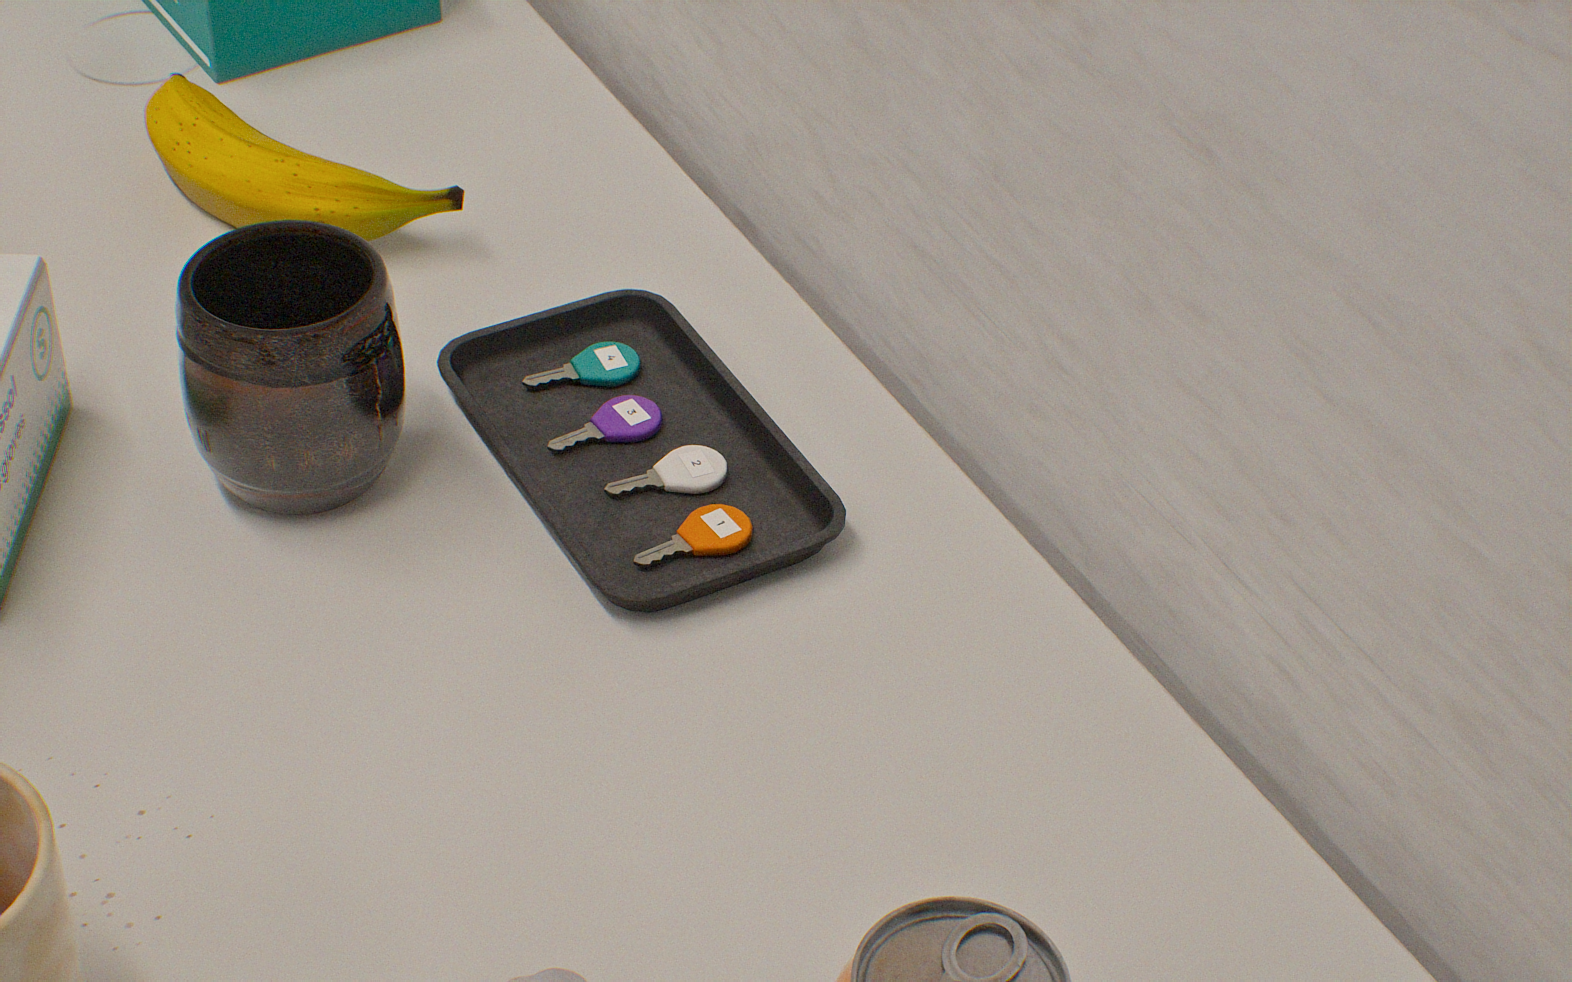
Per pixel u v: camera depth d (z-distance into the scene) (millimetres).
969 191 938
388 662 872
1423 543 759
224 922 783
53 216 1067
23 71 1153
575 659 877
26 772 828
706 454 951
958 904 651
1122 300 867
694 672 874
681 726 854
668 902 796
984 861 813
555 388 987
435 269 1048
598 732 850
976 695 870
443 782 831
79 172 1093
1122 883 808
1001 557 924
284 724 848
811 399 991
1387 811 817
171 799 821
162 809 818
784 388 996
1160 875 811
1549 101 657
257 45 1150
